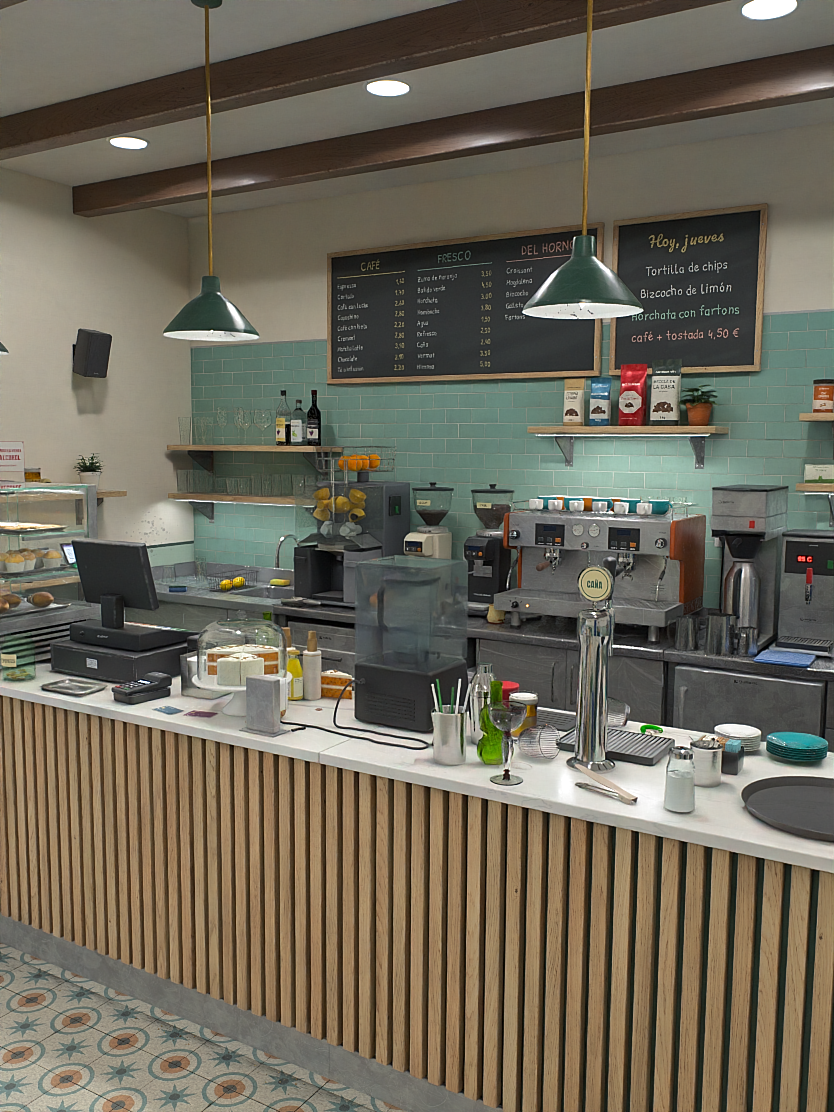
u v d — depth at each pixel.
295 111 3.957
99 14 3.069
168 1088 2.648
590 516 4.202
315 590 4.988
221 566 5.950
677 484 4.499
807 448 4.198
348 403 5.391
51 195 5.050
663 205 4.417
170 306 5.789
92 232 5.282
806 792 2.258
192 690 3.073
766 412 4.271
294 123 4.106
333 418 5.452
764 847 1.973
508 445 4.918
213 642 3.246
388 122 4.085
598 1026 2.236
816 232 4.103
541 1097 2.362
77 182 5.071
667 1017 2.148
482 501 5.021
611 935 2.230
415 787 2.434
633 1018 2.190
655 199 4.433
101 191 5.040
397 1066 2.541
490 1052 2.391
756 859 2.023
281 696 2.707
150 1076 2.697
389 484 4.944
